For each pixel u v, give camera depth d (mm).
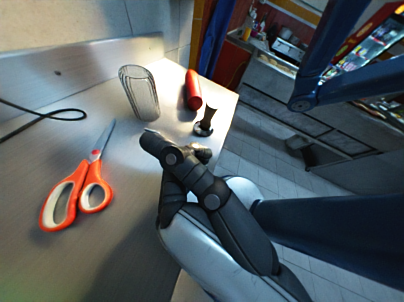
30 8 160
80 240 131
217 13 699
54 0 175
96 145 186
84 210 138
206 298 716
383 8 2312
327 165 1482
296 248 461
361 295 978
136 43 315
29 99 186
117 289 120
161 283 131
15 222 125
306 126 1173
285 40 2970
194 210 77
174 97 330
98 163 171
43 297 106
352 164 1315
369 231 306
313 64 346
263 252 68
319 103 441
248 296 58
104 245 134
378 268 267
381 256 268
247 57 1349
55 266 117
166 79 370
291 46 2964
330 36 281
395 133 904
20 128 172
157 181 190
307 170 1652
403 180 1234
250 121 1999
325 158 1544
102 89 268
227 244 66
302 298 67
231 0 648
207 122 250
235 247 65
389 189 1401
